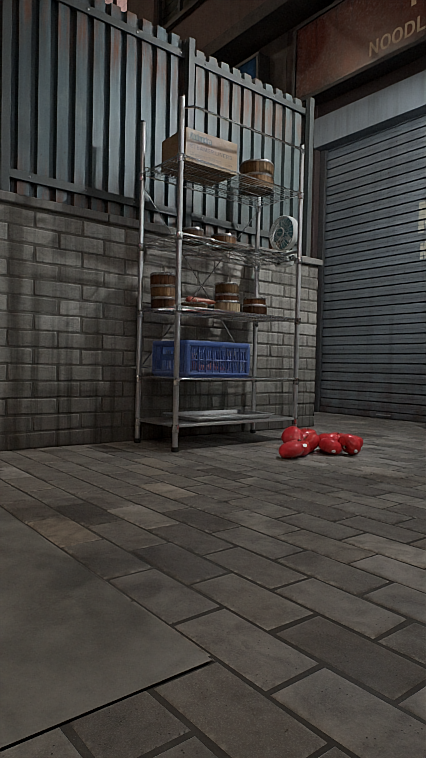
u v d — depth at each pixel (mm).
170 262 2786
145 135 2581
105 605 848
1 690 623
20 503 1447
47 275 2380
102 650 714
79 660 689
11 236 2274
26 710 588
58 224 2401
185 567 1018
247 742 549
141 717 584
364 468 2076
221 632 773
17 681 641
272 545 1158
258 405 3222
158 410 2775
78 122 2556
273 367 3285
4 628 767
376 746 547
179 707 602
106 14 2610
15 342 2300
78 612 822
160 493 1601
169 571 996
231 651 723
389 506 1518
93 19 2591
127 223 2595
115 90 2672
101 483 1715
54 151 2503
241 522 1321
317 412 4672
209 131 3049
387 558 1093
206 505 1472
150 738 552
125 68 2708
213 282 2966
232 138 3157
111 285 2577
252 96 3267
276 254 2952
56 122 2493
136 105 2773
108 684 639
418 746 548
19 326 2310
